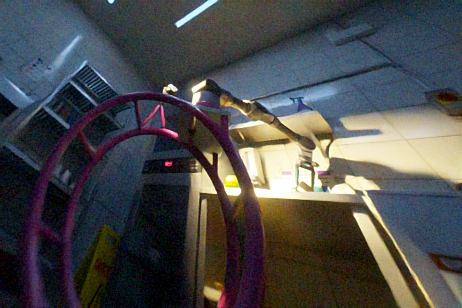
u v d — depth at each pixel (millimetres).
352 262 815
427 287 450
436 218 506
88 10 3117
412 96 1076
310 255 907
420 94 1059
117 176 2147
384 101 1146
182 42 2763
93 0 2962
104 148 1043
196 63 2875
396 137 1000
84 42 2795
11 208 1451
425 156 889
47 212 1583
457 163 817
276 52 2136
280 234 933
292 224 841
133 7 2752
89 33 2958
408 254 496
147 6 2655
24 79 1971
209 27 2476
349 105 1257
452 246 465
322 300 797
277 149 1365
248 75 2176
